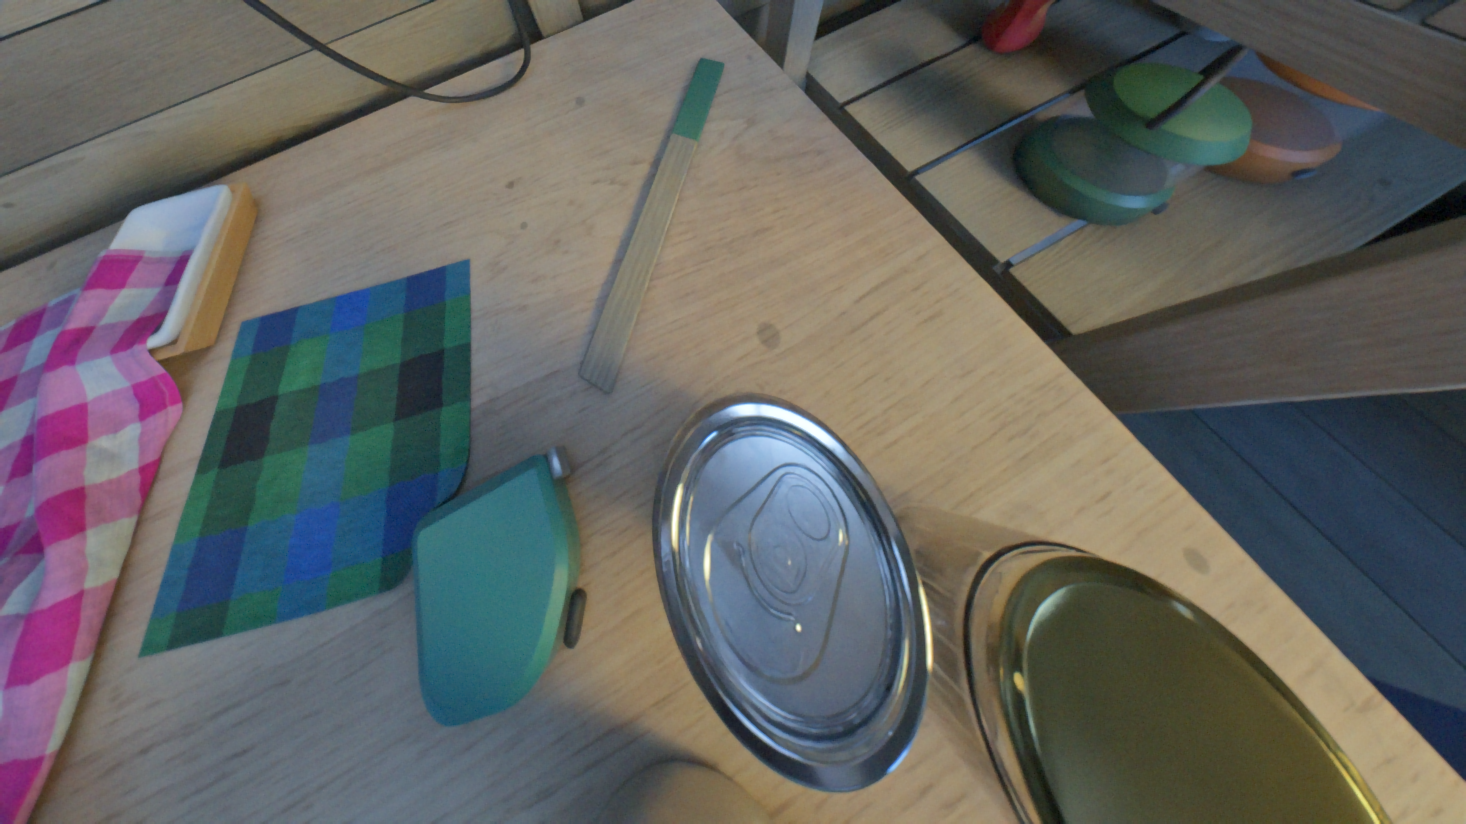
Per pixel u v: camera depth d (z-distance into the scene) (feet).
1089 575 0.383
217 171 1.670
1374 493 2.293
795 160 1.128
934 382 0.810
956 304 0.877
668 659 0.669
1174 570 0.634
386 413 0.940
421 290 1.093
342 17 1.453
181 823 0.658
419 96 1.342
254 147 1.661
